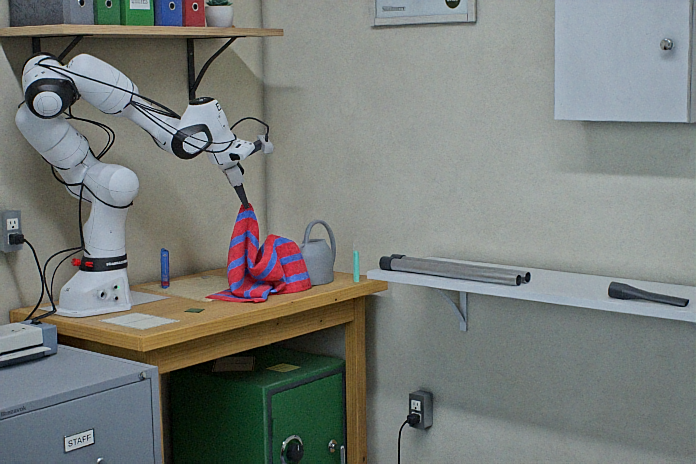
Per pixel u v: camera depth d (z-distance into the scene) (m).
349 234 3.669
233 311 3.078
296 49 3.717
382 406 3.669
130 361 2.772
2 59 3.068
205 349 3.037
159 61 3.480
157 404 2.729
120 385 2.639
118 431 2.645
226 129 3.128
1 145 3.086
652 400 3.067
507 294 2.958
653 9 2.772
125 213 3.106
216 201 3.707
